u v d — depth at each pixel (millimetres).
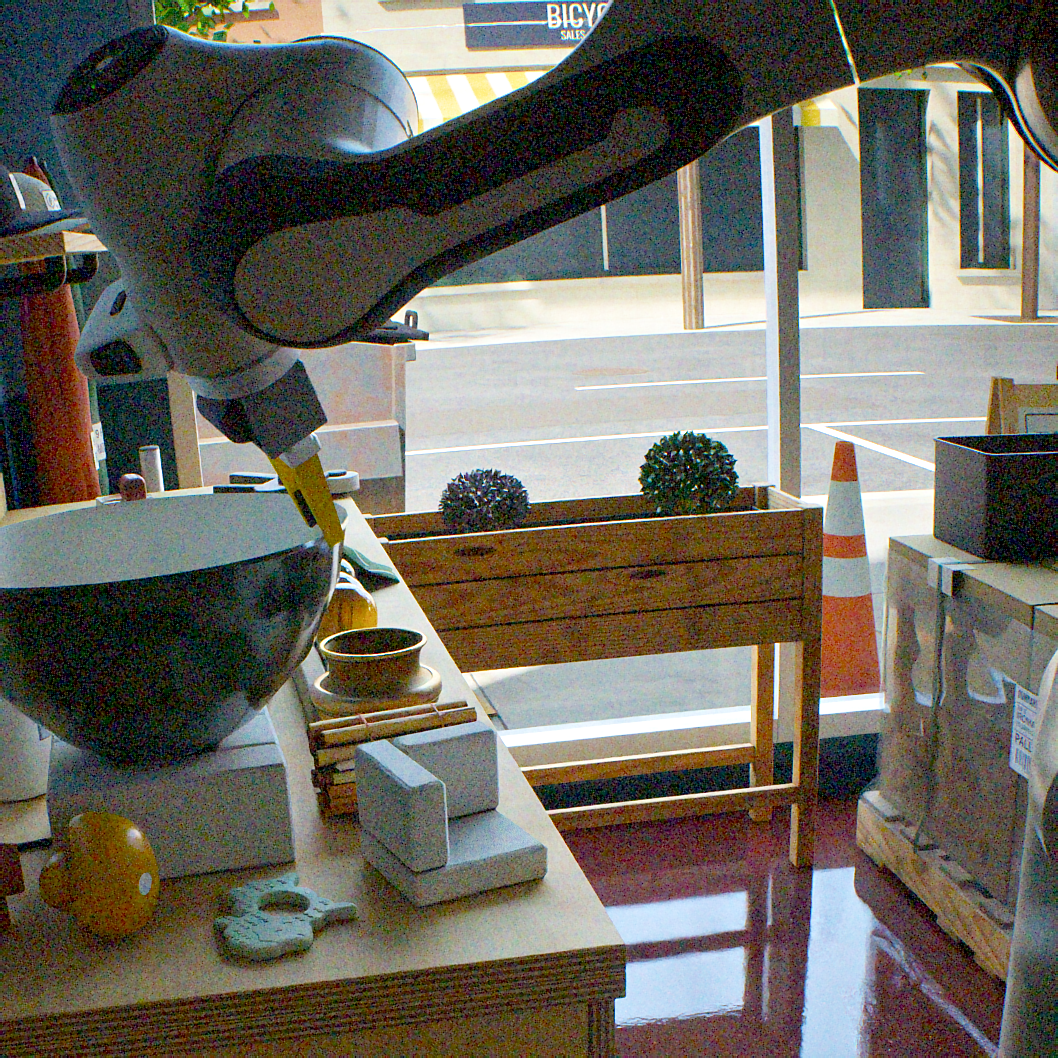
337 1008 914
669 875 3124
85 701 972
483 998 920
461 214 619
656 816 3036
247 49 674
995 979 2590
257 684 1005
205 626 940
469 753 1037
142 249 724
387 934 955
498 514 2823
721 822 3356
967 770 2679
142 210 703
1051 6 506
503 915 966
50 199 2132
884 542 5835
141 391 2941
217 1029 912
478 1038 946
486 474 2844
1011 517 2611
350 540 2093
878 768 3428
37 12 2615
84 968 948
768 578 2849
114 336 795
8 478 2829
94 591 911
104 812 966
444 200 611
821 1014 2553
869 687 3903
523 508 2837
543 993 923
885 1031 2480
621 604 2844
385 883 1026
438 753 1028
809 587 2857
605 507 3040
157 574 1189
